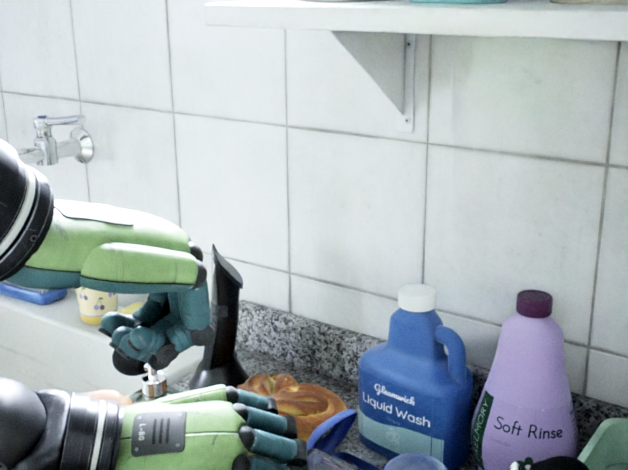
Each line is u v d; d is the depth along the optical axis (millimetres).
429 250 954
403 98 915
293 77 1005
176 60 1113
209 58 1077
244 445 595
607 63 784
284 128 1034
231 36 1046
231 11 743
